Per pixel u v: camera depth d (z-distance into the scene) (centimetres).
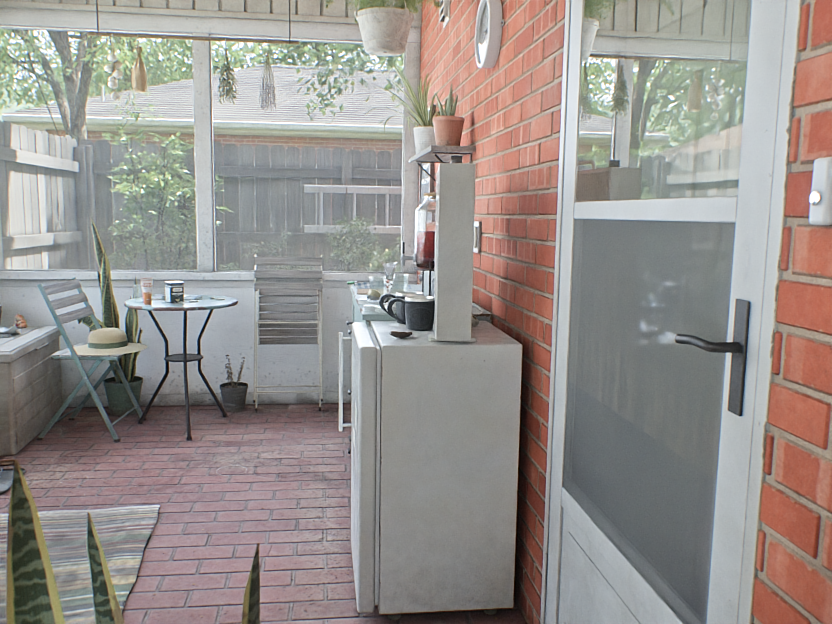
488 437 215.6
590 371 170.7
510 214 240.1
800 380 94.9
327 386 473.8
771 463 101.4
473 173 203.3
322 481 336.7
